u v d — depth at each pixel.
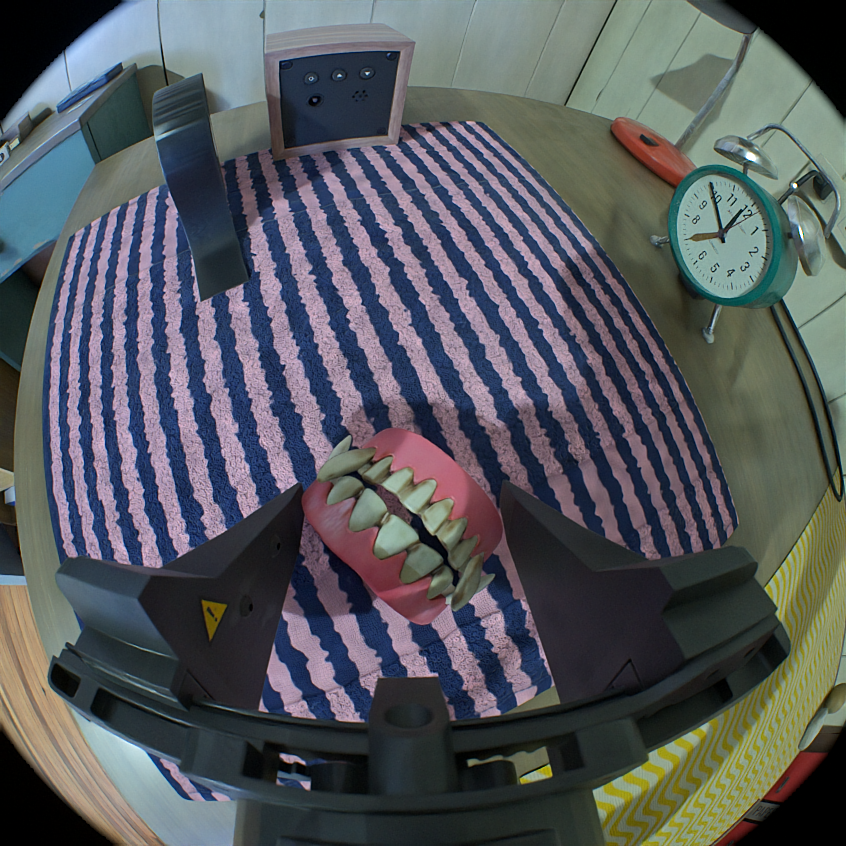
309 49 0.109
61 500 0.106
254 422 0.134
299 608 0.116
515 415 0.151
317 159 0.184
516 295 0.171
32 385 0.119
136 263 0.145
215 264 0.149
